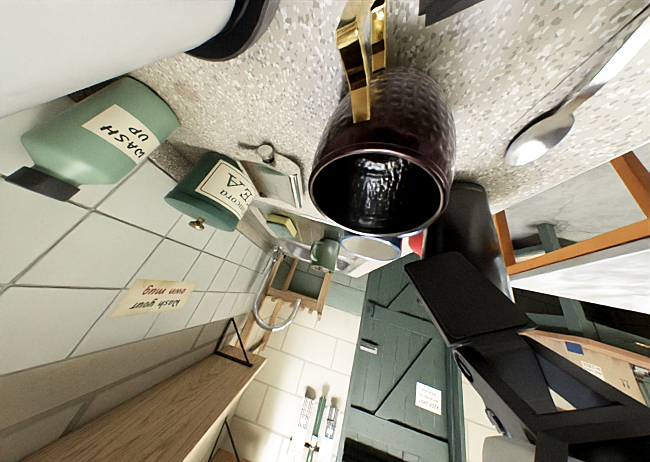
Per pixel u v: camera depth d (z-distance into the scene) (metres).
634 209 0.934
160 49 0.071
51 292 0.195
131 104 0.168
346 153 0.067
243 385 0.487
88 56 0.053
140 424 0.298
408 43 0.098
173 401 0.363
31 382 0.206
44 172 0.138
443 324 0.062
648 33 0.069
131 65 0.068
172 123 0.203
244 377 0.525
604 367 0.932
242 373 0.542
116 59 0.060
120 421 0.292
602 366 0.934
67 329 0.217
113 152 0.161
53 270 0.191
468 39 0.090
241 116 0.180
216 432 0.874
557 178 0.140
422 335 1.425
